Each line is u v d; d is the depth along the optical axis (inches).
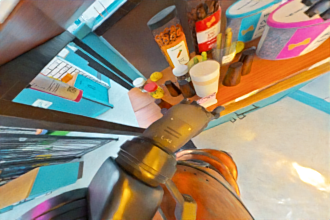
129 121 68.89
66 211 2.41
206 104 12.59
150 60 21.90
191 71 10.46
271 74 11.71
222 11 18.00
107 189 2.36
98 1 79.58
